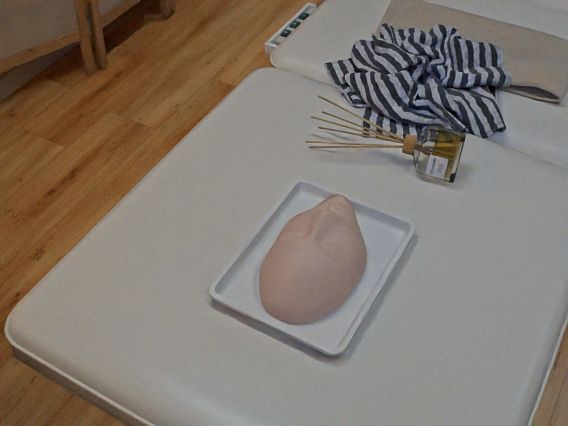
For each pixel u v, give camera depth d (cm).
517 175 124.3
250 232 114.3
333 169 124.6
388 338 100.7
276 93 139.5
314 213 105.7
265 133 131.1
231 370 96.9
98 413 162.8
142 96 244.8
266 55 262.3
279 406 93.3
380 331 101.5
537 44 149.0
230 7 285.6
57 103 241.9
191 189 120.9
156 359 98.0
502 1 165.6
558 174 124.9
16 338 102.0
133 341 99.9
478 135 133.6
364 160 126.3
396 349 99.5
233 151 127.6
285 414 92.5
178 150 128.2
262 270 104.5
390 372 96.9
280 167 124.8
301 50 150.2
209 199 119.3
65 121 235.2
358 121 133.9
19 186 213.9
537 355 99.5
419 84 141.0
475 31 152.1
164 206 118.1
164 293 105.7
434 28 148.2
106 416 162.4
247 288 106.3
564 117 135.7
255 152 127.4
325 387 95.3
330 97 139.0
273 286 101.6
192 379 95.9
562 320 105.2
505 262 110.6
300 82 142.4
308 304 100.6
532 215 117.6
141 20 278.5
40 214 205.9
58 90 246.9
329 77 145.6
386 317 103.2
